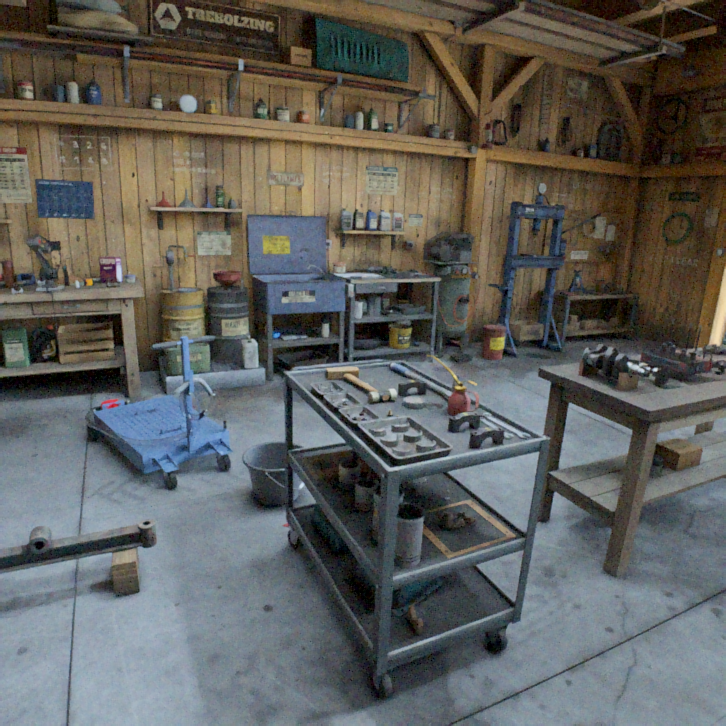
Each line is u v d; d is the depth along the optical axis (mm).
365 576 1807
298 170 4849
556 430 2463
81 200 4152
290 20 4450
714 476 2501
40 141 3919
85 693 1562
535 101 5758
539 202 5597
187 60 3859
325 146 4896
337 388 1946
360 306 4945
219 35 4245
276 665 1713
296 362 4646
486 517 1788
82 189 4134
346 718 1533
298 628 1877
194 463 3079
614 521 2180
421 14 4724
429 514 1800
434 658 1766
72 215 4154
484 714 1558
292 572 2177
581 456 3356
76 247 4234
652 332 6785
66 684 1588
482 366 5321
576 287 6399
